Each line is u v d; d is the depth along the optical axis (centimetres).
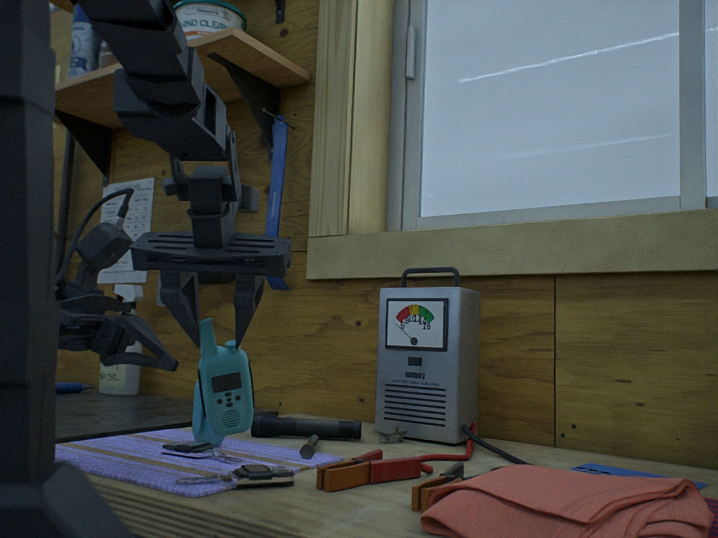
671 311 93.0
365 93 134.2
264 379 135.2
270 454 80.4
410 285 117.9
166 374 152.7
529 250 104.1
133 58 39.8
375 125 137.3
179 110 45.5
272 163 134.6
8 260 21.5
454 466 67.4
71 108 161.8
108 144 176.6
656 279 94.6
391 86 143.9
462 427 95.6
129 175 170.3
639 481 57.0
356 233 129.7
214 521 55.3
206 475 67.4
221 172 58.5
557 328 101.8
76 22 151.3
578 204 117.7
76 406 125.4
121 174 172.3
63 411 117.4
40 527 22.1
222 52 125.5
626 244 95.8
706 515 50.2
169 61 39.9
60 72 195.5
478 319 102.3
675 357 92.0
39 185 22.1
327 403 125.3
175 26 35.7
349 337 124.2
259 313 138.3
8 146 21.0
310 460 77.5
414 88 141.1
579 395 98.7
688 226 91.5
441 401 96.0
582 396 98.5
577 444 98.1
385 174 140.4
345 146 128.2
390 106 143.1
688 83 109.9
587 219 99.5
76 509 23.2
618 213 113.6
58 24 199.3
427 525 51.9
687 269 90.9
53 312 23.5
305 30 140.5
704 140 109.3
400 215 138.6
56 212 187.9
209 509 56.1
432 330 97.6
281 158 133.3
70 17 195.8
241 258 57.7
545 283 103.8
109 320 66.6
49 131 22.7
